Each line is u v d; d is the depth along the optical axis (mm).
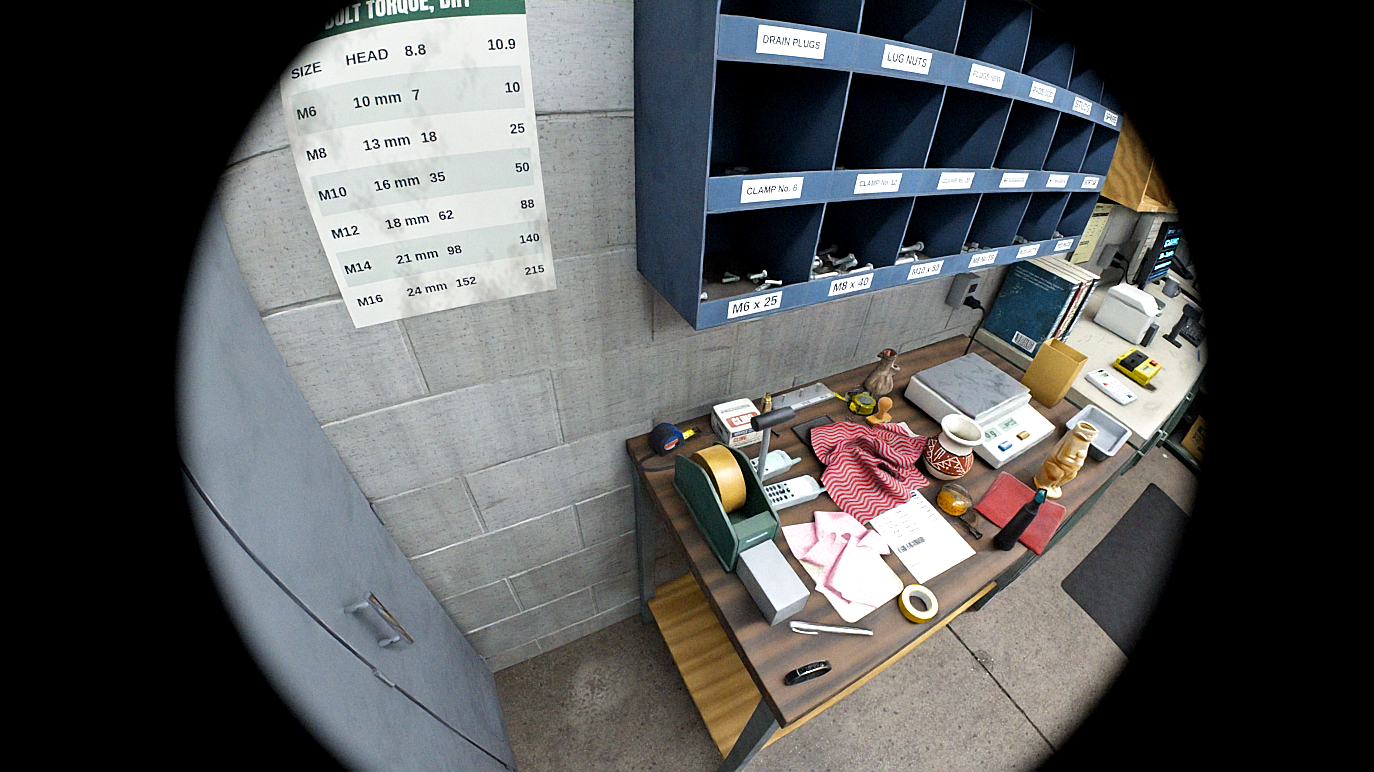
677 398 1010
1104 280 1913
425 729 619
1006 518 862
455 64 484
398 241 571
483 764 827
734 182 512
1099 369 1268
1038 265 1236
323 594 475
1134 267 2055
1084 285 1183
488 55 494
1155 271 1663
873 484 912
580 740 1241
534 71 531
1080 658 1423
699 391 1030
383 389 682
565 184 636
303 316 564
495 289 675
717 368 1012
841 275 691
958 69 553
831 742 1261
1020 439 993
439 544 934
